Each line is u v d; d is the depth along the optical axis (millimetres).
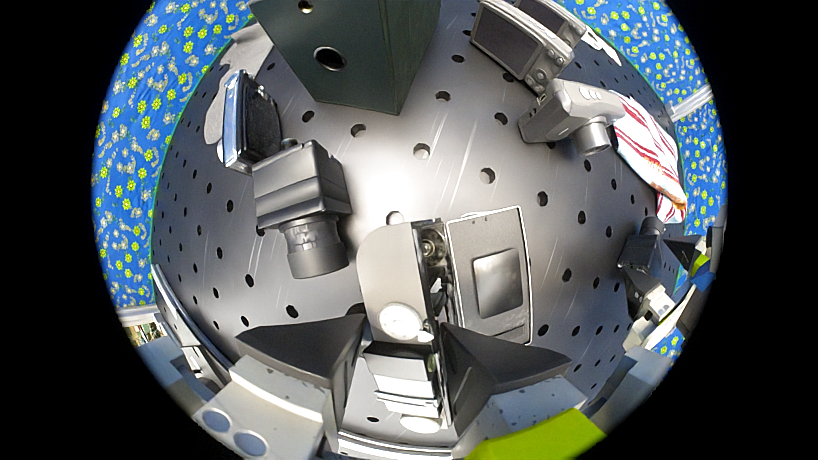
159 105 110
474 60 158
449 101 149
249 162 97
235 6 150
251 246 131
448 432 90
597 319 109
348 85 120
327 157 112
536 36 99
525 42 112
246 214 136
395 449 75
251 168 102
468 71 155
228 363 98
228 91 95
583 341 106
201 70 171
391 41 76
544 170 138
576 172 137
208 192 143
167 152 157
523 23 100
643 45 112
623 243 123
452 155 141
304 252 90
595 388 79
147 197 123
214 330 111
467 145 142
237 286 124
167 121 141
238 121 90
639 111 119
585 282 119
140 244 98
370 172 140
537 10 131
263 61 168
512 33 115
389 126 146
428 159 141
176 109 153
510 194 135
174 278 120
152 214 137
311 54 91
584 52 170
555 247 127
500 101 149
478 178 138
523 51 121
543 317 116
